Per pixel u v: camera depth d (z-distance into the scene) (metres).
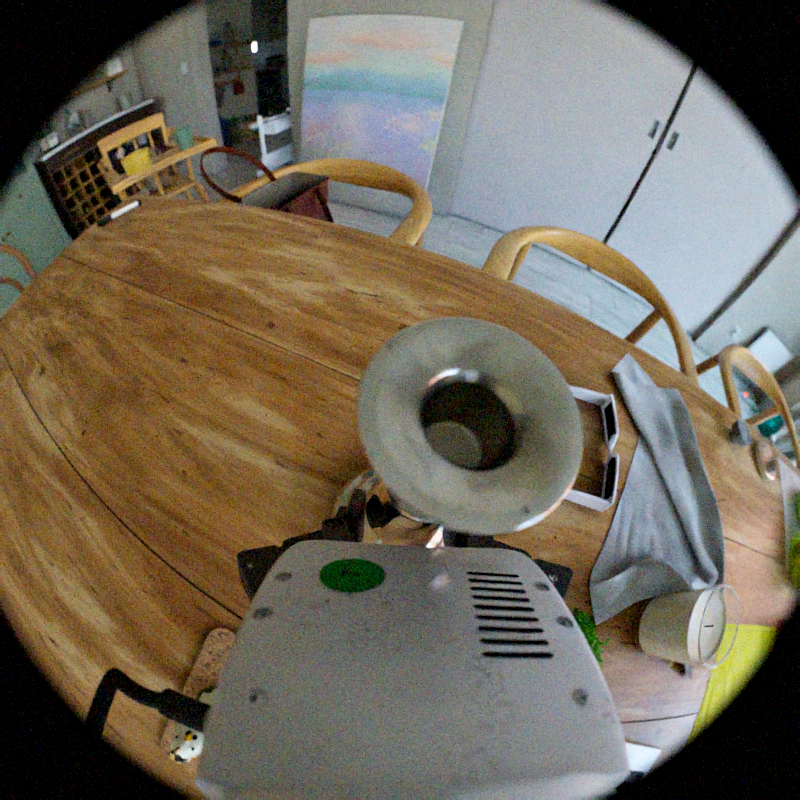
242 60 2.003
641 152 1.049
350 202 1.896
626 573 0.242
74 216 1.547
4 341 0.307
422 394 0.075
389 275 0.426
